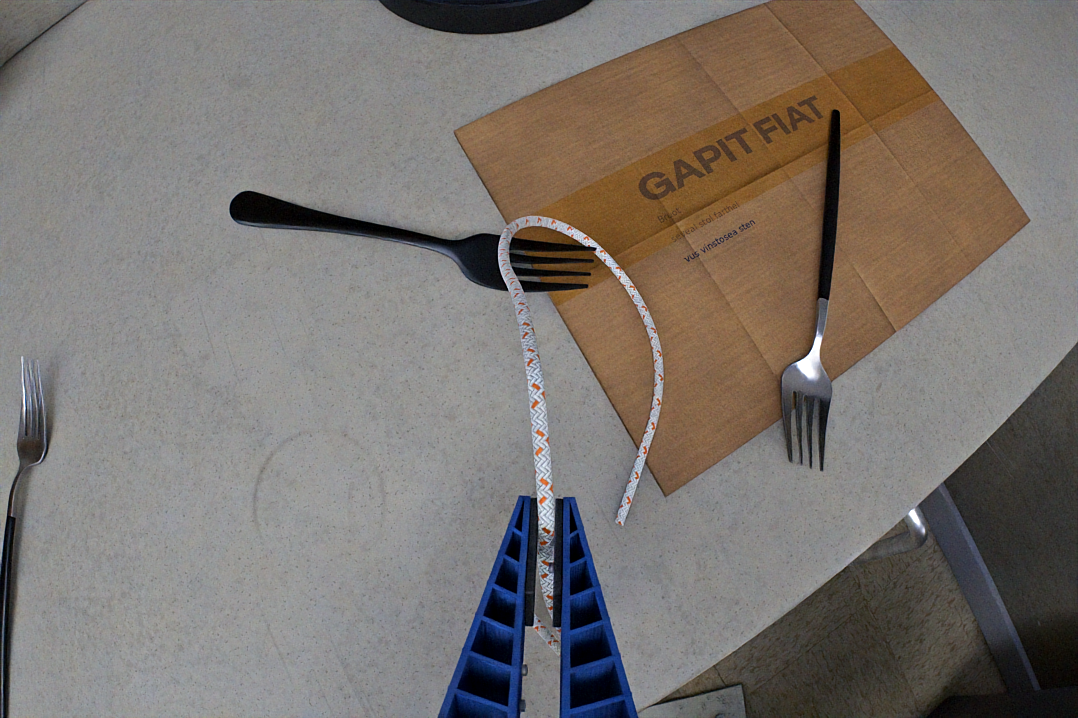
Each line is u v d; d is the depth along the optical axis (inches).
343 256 13.38
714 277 13.19
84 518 11.32
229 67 15.24
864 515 11.78
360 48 15.35
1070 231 14.20
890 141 14.57
